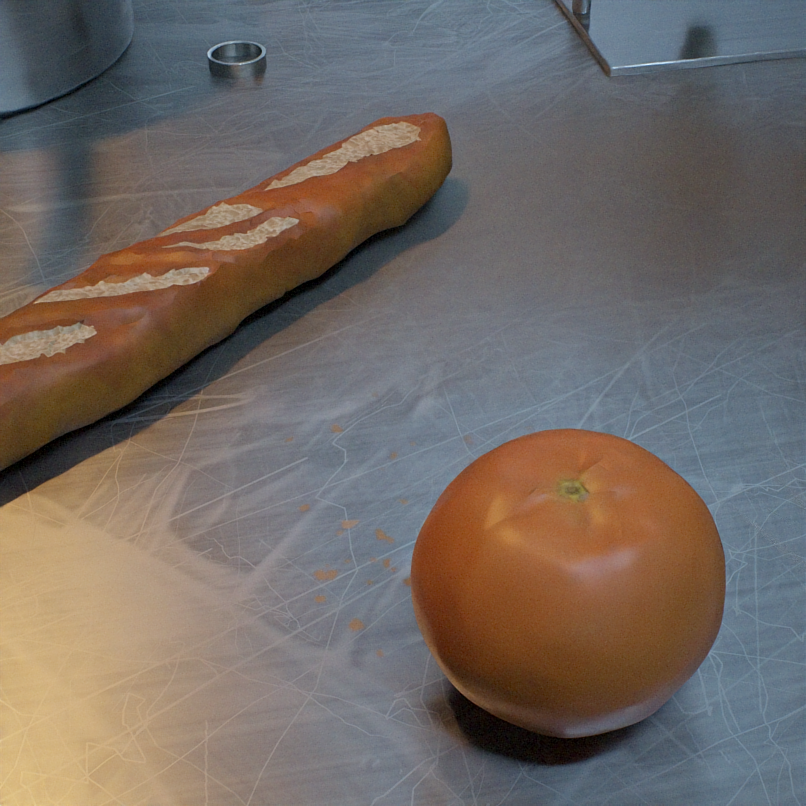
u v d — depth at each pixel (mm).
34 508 357
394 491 359
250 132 514
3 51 510
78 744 298
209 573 337
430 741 297
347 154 450
